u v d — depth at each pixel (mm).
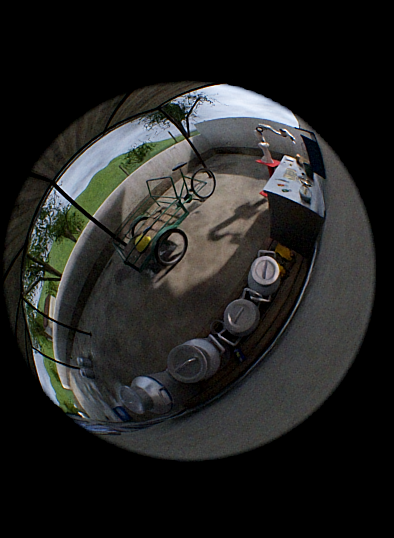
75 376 2401
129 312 2099
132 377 1518
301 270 798
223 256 1727
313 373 65
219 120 1681
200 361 527
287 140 926
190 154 3096
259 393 210
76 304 2939
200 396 729
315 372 61
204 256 1865
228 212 2004
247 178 2187
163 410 409
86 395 1662
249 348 785
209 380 786
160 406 418
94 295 3031
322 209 462
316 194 510
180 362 565
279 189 720
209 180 2718
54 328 2257
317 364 75
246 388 355
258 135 755
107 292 2700
